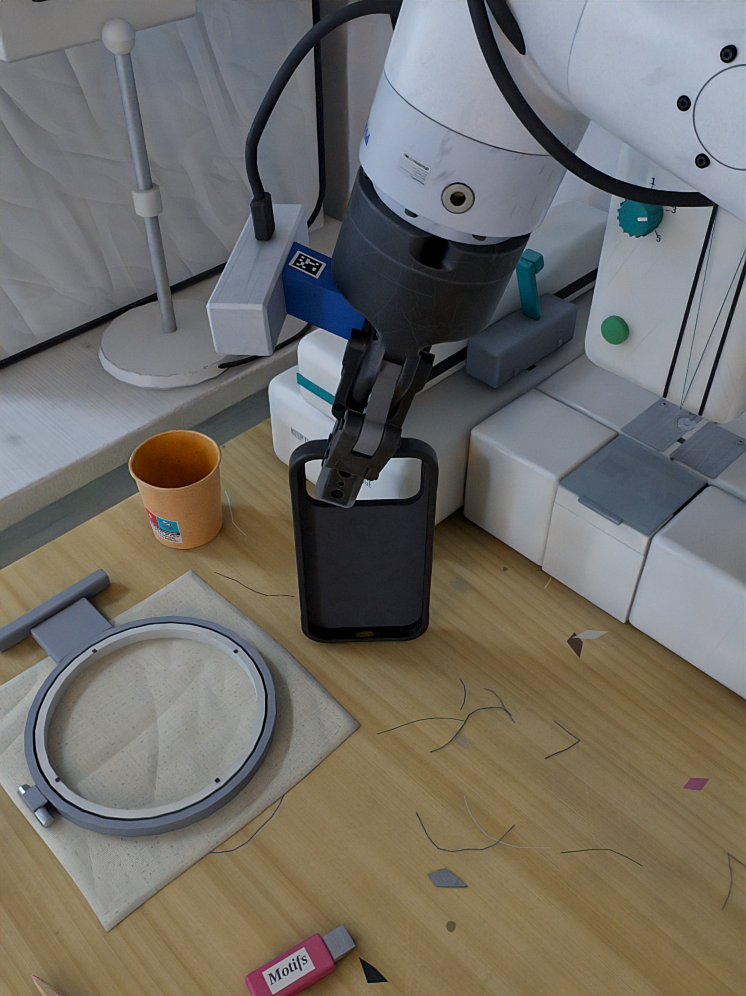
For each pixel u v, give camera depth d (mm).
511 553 629
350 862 468
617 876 463
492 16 287
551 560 600
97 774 504
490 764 510
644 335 489
